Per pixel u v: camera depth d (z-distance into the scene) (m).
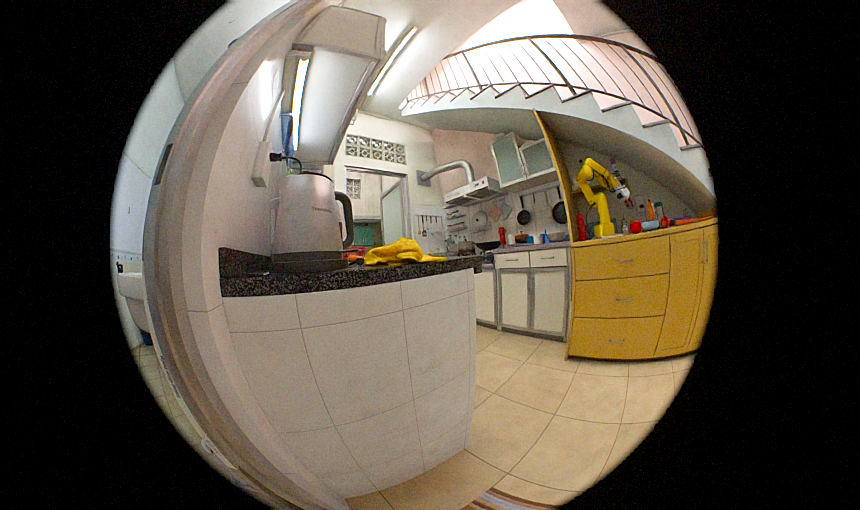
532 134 1.496
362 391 0.284
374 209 5.117
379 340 0.324
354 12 0.385
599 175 0.772
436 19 0.959
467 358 0.448
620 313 0.552
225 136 0.158
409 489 0.211
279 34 0.164
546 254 1.233
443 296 0.421
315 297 0.273
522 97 1.005
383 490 0.199
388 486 0.218
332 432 0.223
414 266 0.387
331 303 0.287
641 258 0.468
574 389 0.521
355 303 0.310
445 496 0.162
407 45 1.351
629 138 0.451
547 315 1.195
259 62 0.159
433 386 0.376
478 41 1.915
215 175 0.158
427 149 3.164
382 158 2.638
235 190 0.250
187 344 0.078
